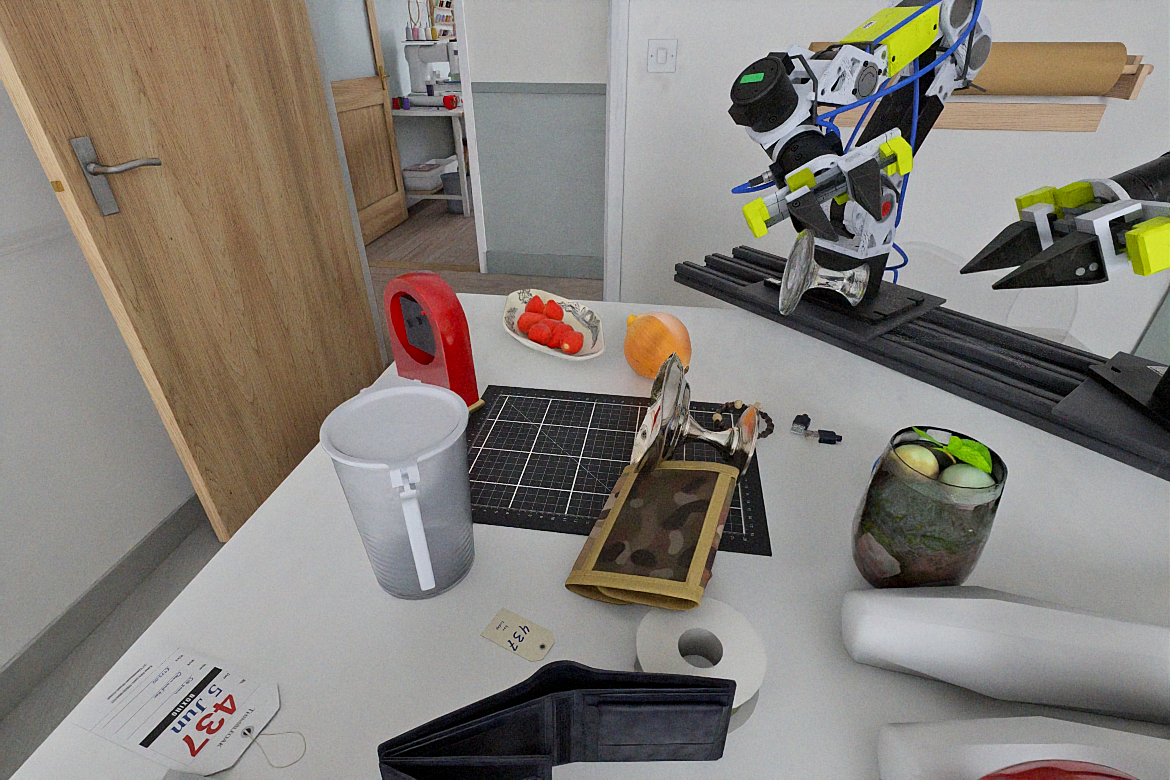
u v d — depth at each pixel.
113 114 1.223
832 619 0.409
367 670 0.376
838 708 0.355
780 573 0.444
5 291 1.196
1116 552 0.462
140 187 1.298
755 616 0.411
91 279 1.371
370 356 2.367
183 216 1.417
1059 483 0.534
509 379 0.696
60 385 1.320
